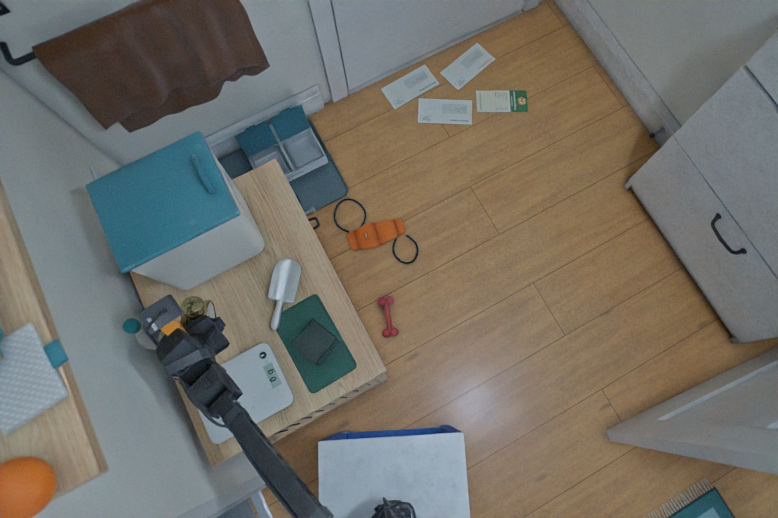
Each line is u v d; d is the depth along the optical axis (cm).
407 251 200.9
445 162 210.2
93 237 133.7
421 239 202.1
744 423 124.4
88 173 152.7
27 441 58.1
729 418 138.3
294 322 135.7
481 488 179.8
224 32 147.5
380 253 200.7
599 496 179.2
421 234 202.6
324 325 135.5
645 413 181.3
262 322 135.9
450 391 187.9
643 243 201.9
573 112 216.0
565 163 210.2
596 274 198.8
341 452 136.5
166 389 130.2
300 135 208.1
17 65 125.6
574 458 182.2
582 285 197.7
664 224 191.7
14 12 121.5
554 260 200.1
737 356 191.1
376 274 198.7
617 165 210.1
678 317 194.7
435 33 212.1
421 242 201.8
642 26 192.2
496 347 191.9
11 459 53.9
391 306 195.6
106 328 116.2
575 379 189.0
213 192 112.7
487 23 224.5
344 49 192.6
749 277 164.3
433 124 214.5
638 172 191.0
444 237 202.3
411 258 200.2
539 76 220.2
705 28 167.9
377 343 192.2
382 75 219.9
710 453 120.9
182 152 115.6
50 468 55.0
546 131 213.8
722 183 155.7
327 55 188.3
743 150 142.8
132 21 129.8
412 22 198.5
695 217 174.1
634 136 213.3
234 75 169.0
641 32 194.1
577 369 189.9
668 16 179.1
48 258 107.4
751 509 178.2
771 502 178.7
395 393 187.7
